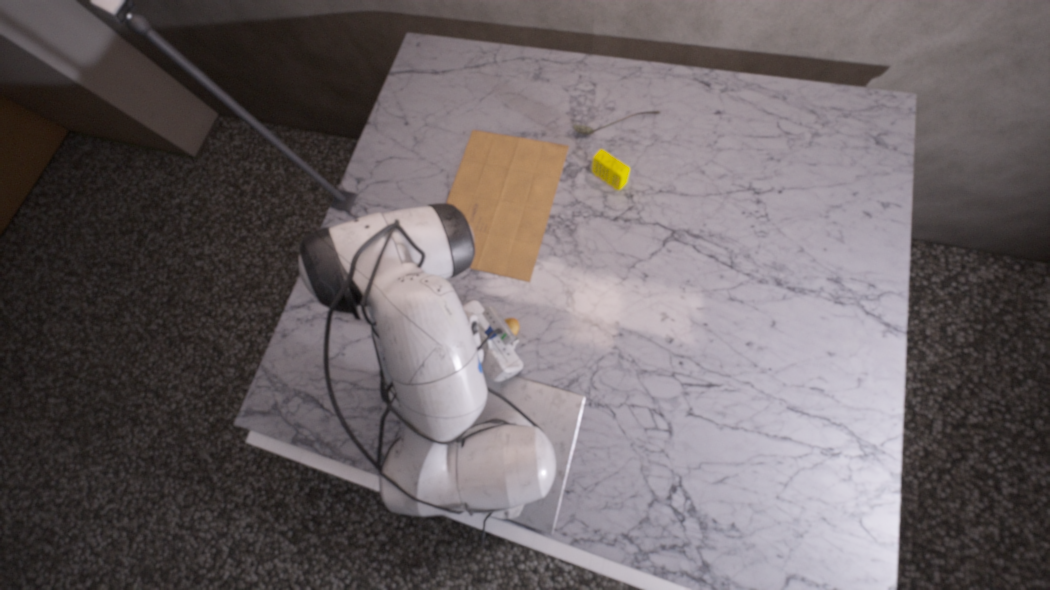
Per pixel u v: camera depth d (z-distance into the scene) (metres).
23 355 2.166
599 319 0.938
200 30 1.733
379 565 1.661
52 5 1.711
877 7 0.946
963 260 1.721
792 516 0.782
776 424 0.830
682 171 1.019
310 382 0.980
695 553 0.784
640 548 0.797
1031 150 1.195
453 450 0.518
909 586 1.432
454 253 0.488
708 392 0.864
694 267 0.945
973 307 1.664
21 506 1.924
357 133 2.233
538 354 0.932
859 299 0.880
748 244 0.945
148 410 1.985
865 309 0.873
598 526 0.817
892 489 0.774
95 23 1.853
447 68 1.210
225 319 2.078
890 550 0.748
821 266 0.910
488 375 0.849
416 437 0.470
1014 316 1.636
